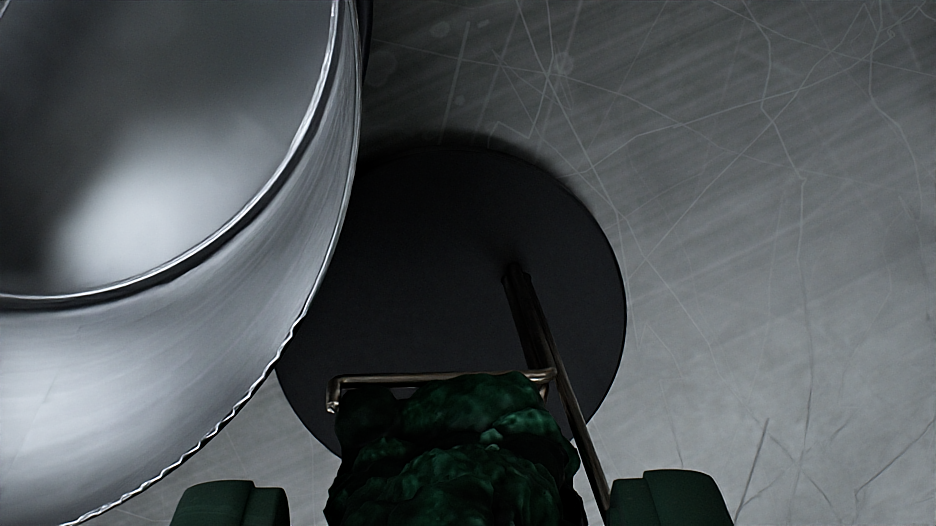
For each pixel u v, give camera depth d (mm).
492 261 241
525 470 150
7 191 238
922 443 254
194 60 236
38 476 174
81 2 234
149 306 227
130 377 197
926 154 247
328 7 236
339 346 242
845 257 249
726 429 252
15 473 176
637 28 242
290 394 243
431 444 178
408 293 241
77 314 234
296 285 168
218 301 206
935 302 250
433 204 239
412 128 243
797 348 250
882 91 245
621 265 247
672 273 248
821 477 254
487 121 244
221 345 184
